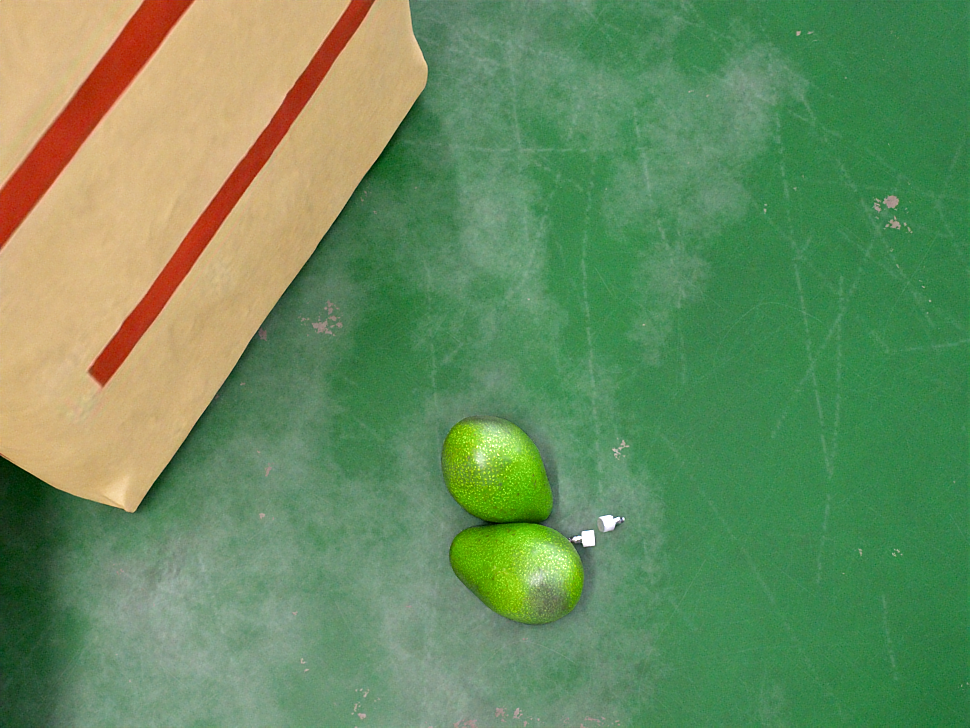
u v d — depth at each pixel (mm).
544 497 994
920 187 1106
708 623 1014
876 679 1005
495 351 1066
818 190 1104
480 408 1055
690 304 1078
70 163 656
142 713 993
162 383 918
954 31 1143
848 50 1137
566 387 1060
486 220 1094
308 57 845
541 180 1104
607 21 1141
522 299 1078
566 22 1140
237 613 1012
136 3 632
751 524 1034
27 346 718
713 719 997
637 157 1110
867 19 1144
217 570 1020
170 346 892
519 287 1080
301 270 1082
